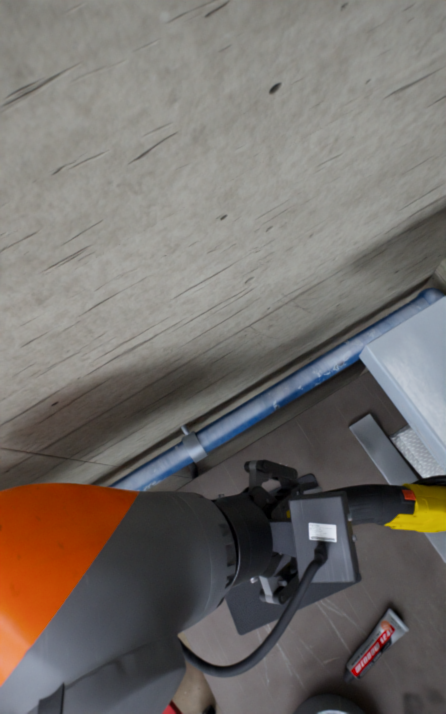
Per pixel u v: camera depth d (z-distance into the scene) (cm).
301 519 37.4
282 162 24.7
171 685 25.9
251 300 38.9
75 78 14.9
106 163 18.5
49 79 14.5
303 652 65.5
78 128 16.5
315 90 21.4
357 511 48.8
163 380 44.1
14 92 14.2
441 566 66.8
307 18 17.7
